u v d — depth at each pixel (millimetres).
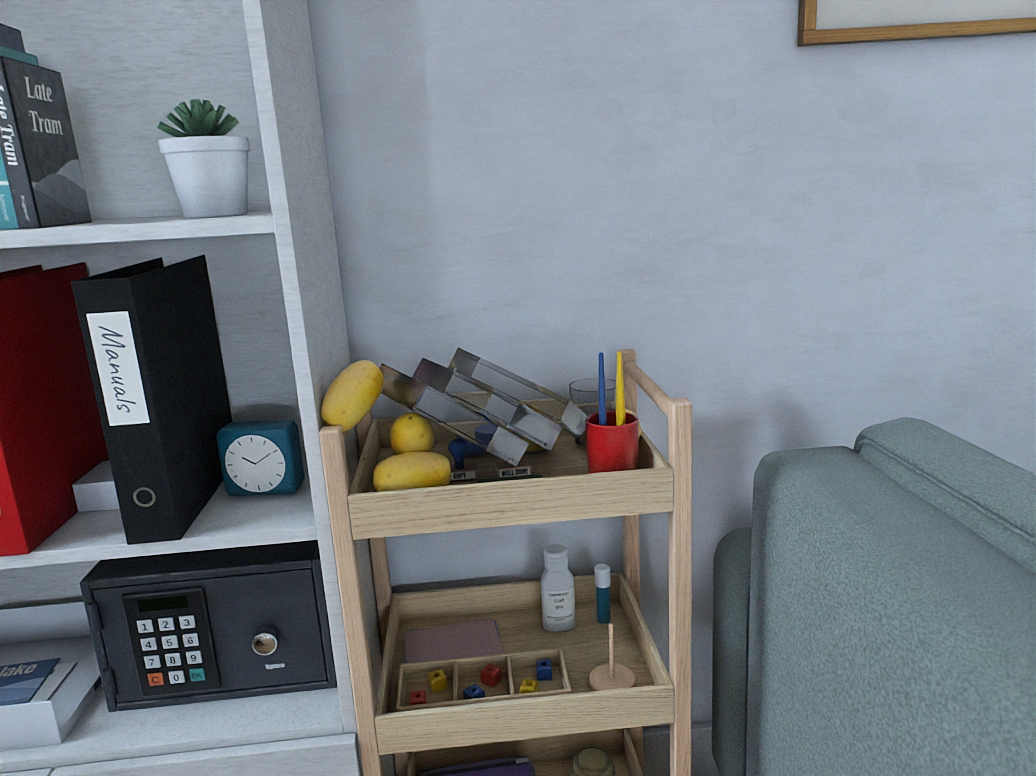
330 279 1068
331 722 1010
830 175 1207
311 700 1055
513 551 1332
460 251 1189
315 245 973
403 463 955
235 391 1183
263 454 1025
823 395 1305
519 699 1012
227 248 1126
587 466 1090
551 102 1143
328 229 1084
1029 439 1360
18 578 1232
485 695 1090
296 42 956
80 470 1047
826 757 880
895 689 717
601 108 1151
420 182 1157
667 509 951
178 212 1108
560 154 1164
